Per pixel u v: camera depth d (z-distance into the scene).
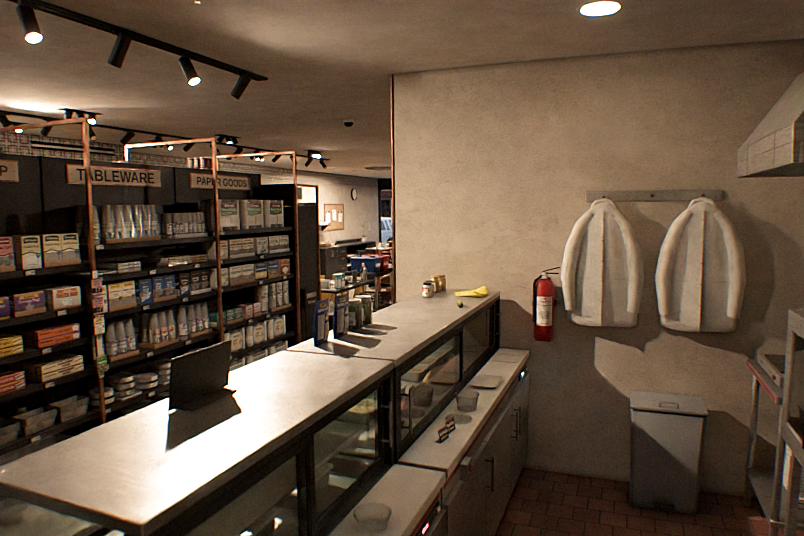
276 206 5.916
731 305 3.328
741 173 2.616
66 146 7.225
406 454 2.225
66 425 3.655
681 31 3.064
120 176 4.490
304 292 6.320
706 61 3.348
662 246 3.435
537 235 3.814
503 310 3.945
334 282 7.830
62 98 4.635
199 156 9.866
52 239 3.570
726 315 3.368
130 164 4.595
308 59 3.633
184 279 4.684
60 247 3.625
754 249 3.347
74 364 3.728
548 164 3.746
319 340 2.359
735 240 3.270
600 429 3.775
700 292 3.369
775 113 2.374
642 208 3.559
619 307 3.583
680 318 3.459
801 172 2.606
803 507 2.837
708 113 3.372
